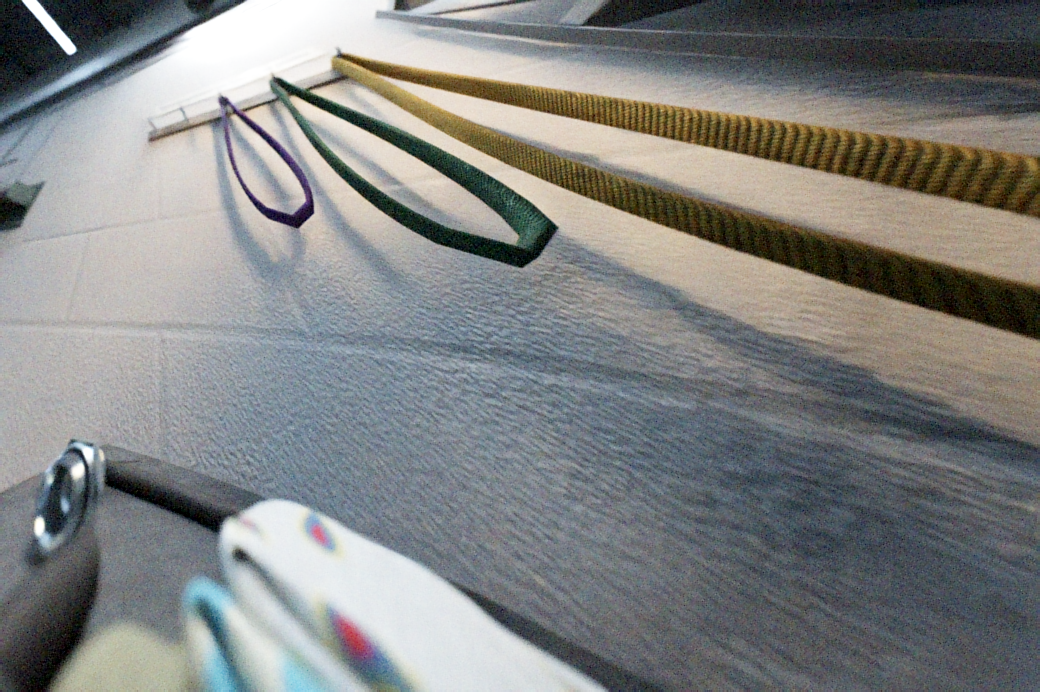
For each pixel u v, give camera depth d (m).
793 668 0.186
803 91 0.330
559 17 0.522
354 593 0.123
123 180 0.806
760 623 0.191
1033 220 0.248
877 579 0.191
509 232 0.321
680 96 0.361
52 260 0.675
